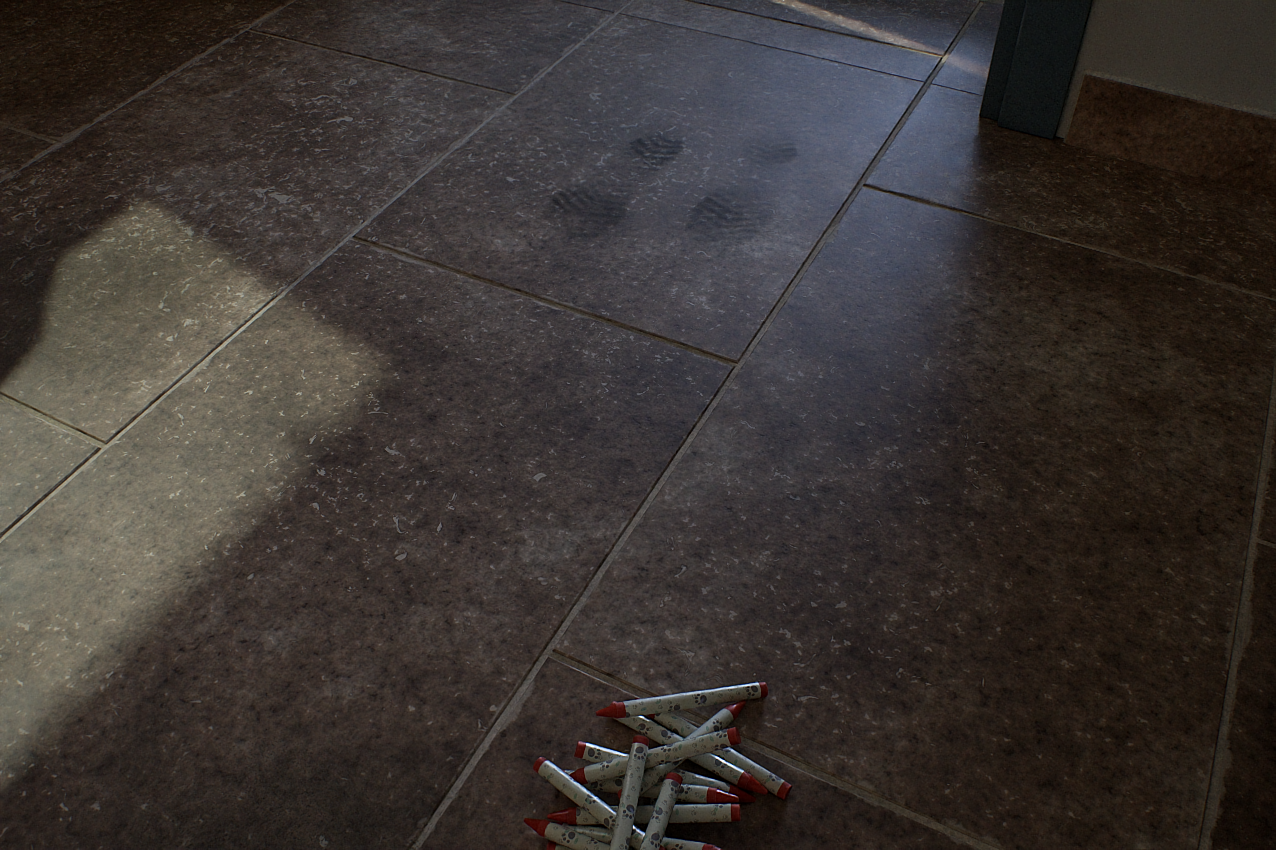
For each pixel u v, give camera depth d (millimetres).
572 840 593
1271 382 876
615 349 911
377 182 1095
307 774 645
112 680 691
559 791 637
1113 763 643
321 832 619
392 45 1308
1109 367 889
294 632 717
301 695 683
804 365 895
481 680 690
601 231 1030
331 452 832
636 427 847
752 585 740
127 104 1221
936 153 1122
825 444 832
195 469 821
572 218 1045
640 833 580
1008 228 1028
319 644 710
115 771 646
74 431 854
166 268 999
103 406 871
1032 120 1134
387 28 1342
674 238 1020
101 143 1161
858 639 708
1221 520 774
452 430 847
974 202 1059
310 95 1225
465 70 1260
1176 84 1051
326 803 632
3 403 875
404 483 809
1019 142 1137
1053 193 1069
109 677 692
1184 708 668
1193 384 874
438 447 834
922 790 634
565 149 1134
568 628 717
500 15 1362
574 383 883
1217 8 987
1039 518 778
